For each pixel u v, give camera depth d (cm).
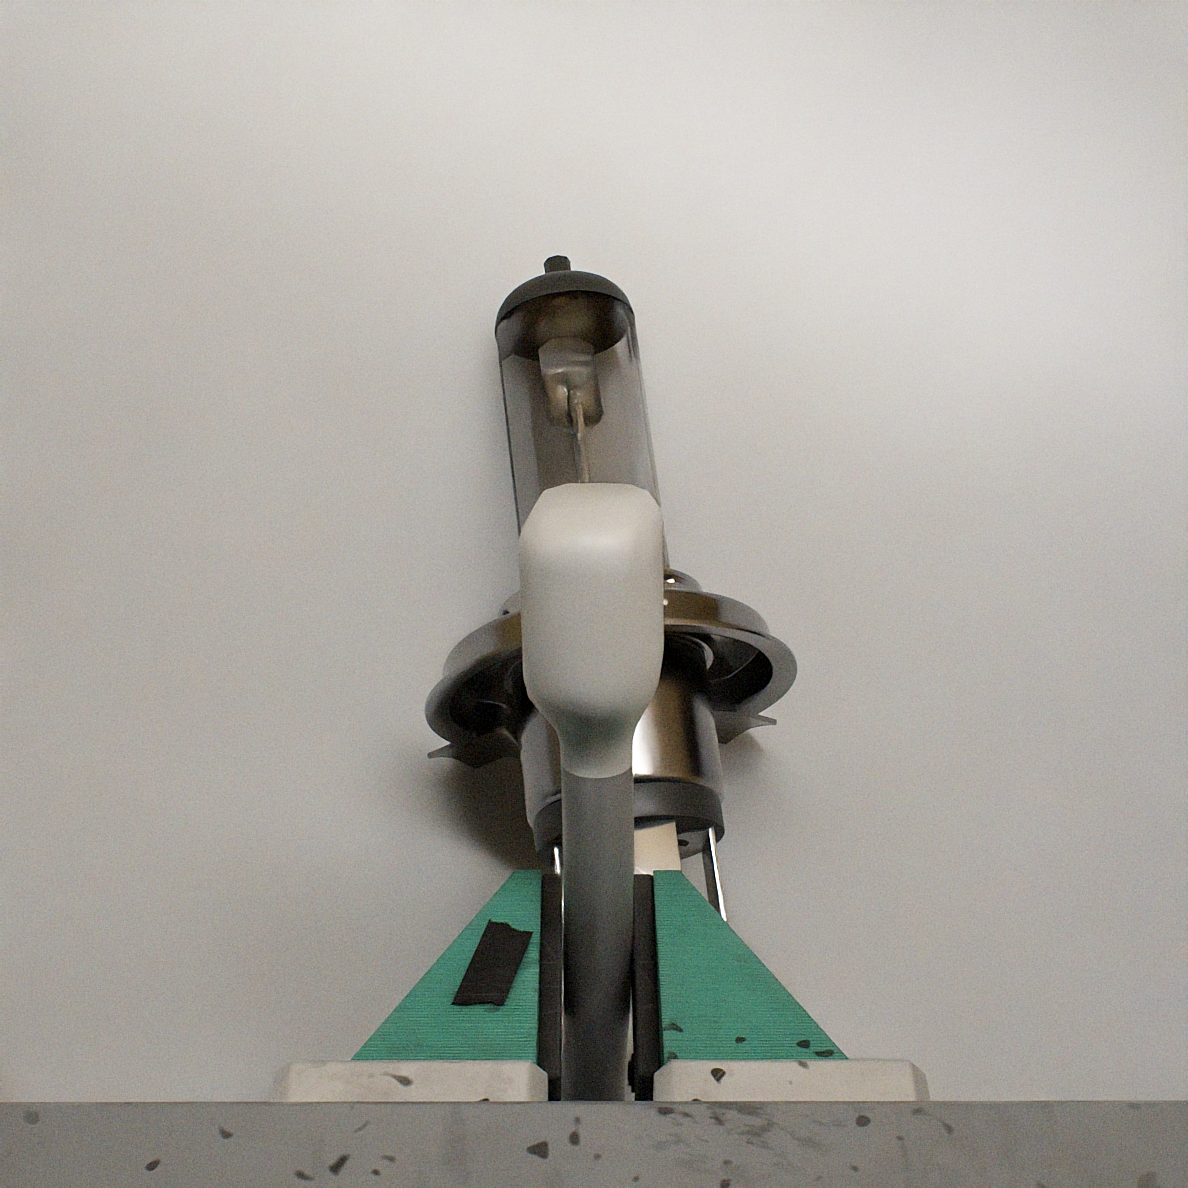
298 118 26.8
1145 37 28.1
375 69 27.0
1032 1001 26.1
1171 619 27.0
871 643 26.5
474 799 25.8
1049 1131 14.8
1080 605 26.9
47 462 25.9
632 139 27.2
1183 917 26.4
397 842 25.6
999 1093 25.9
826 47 27.6
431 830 25.7
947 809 26.3
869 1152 14.7
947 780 26.4
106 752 25.5
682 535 26.5
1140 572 27.0
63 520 25.8
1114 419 27.3
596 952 19.3
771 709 26.3
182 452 26.1
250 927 25.3
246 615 25.9
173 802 25.4
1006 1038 26.0
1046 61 27.9
